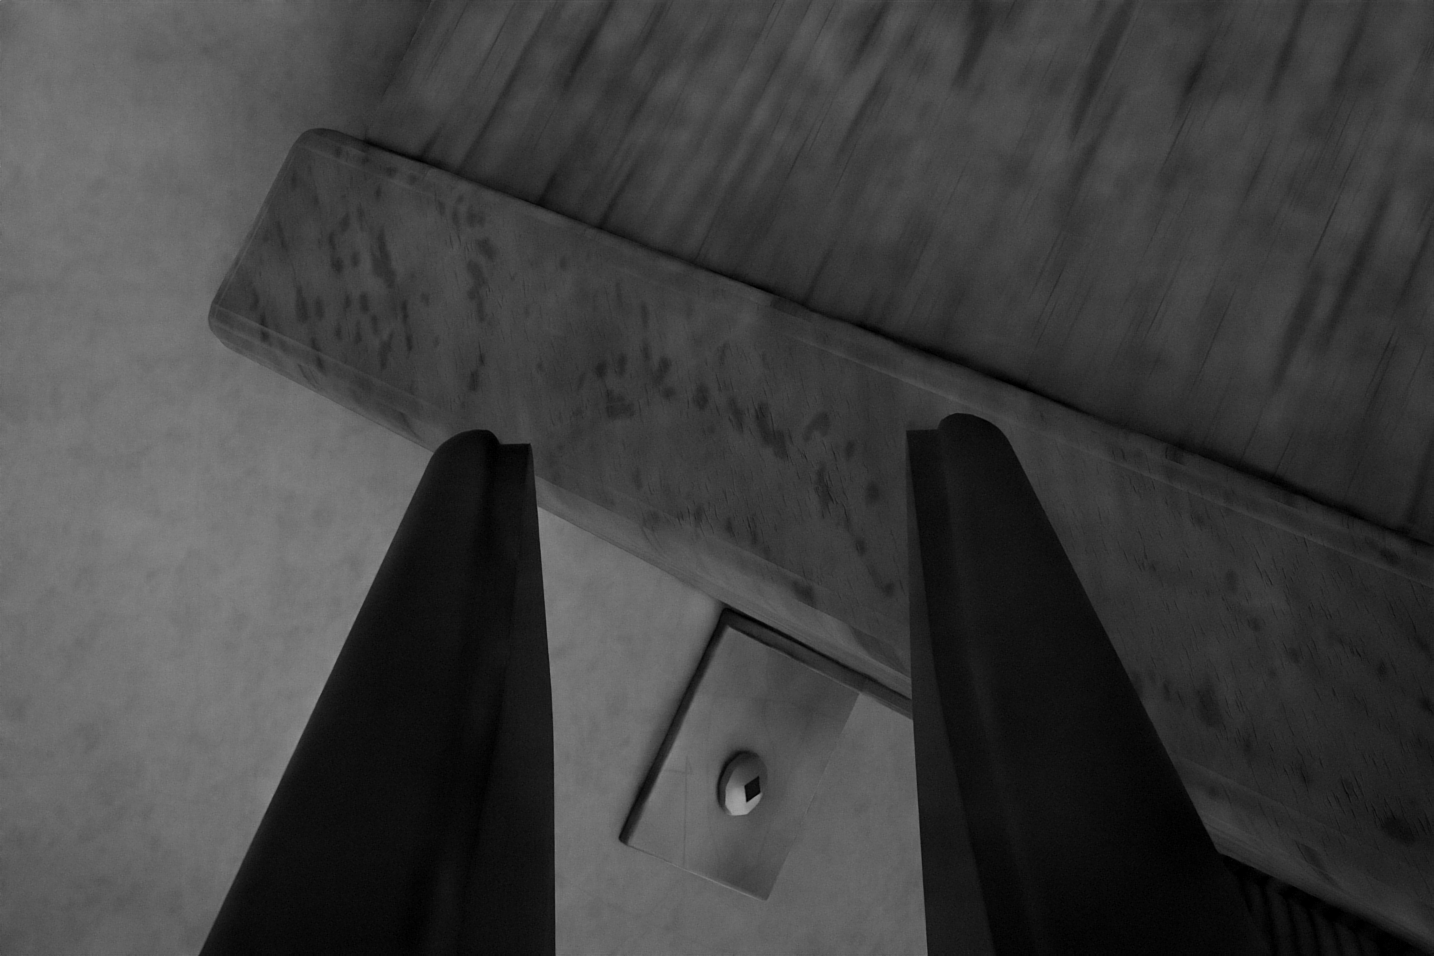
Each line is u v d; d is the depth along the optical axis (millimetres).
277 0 301
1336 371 210
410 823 78
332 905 75
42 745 300
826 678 380
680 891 371
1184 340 219
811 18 254
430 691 83
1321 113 220
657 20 265
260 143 303
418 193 262
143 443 301
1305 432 210
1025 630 84
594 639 352
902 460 219
